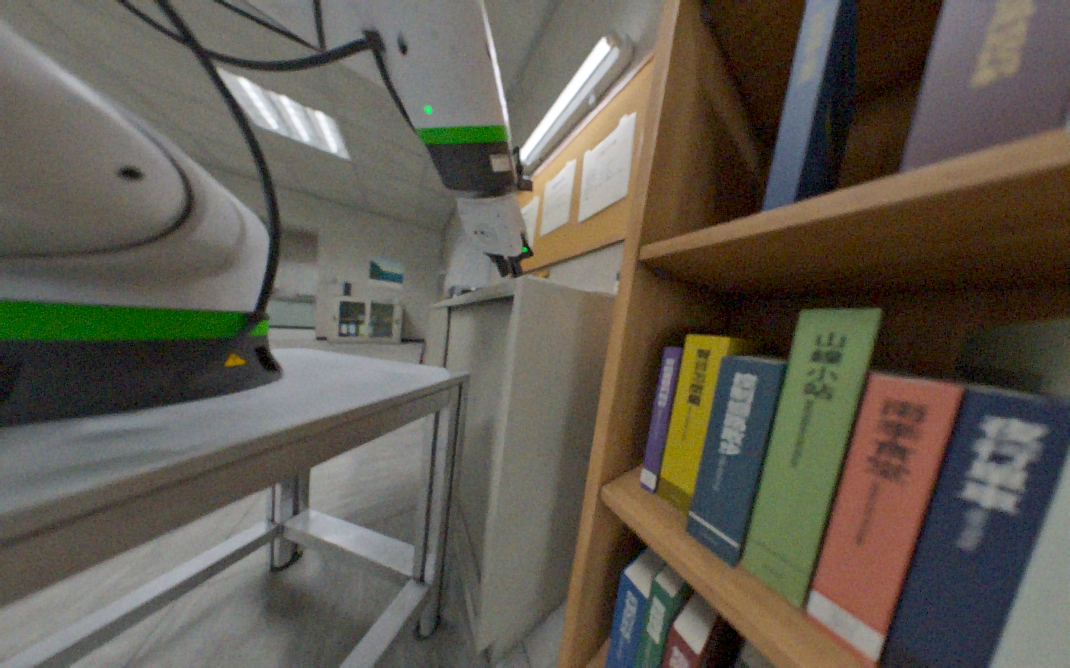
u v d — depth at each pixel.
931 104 0.112
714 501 0.173
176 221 0.126
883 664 0.114
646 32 0.583
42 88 0.072
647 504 0.216
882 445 0.117
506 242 0.343
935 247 0.140
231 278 0.183
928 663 0.105
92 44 1.323
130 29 1.232
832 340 0.137
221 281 0.178
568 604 0.259
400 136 1.830
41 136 0.072
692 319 0.305
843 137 0.234
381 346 3.071
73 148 0.079
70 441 0.114
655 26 0.561
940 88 0.110
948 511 0.103
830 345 0.137
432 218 3.332
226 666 0.295
